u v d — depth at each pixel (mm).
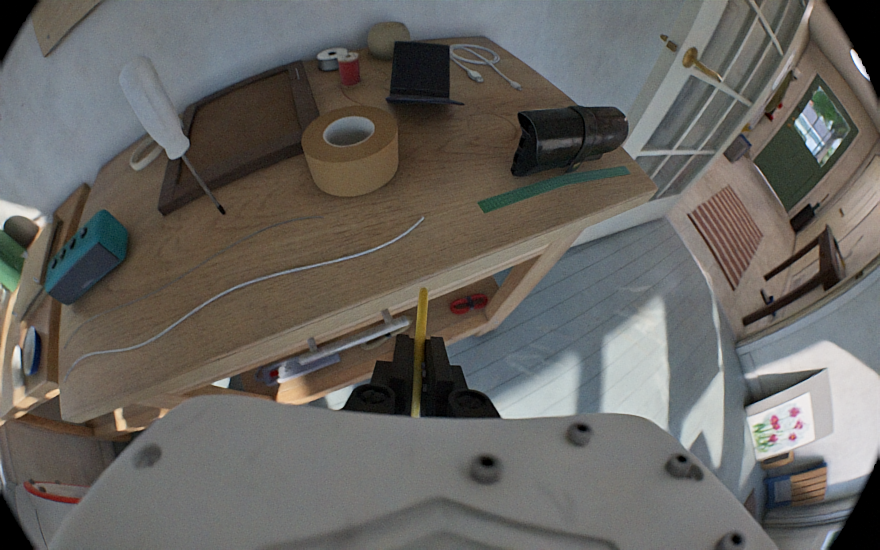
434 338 116
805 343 571
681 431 887
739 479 718
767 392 817
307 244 261
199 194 277
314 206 280
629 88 843
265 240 260
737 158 2044
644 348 1057
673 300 1171
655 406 945
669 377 1000
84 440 480
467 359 1013
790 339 676
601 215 320
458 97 383
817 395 432
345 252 260
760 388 868
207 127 327
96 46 133
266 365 762
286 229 267
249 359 239
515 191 304
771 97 1216
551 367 1013
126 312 211
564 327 1084
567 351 1042
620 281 1193
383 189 294
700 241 1374
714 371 1009
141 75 101
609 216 340
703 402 941
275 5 306
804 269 1118
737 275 1284
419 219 280
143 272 234
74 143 226
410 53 358
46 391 146
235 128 322
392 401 73
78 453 405
